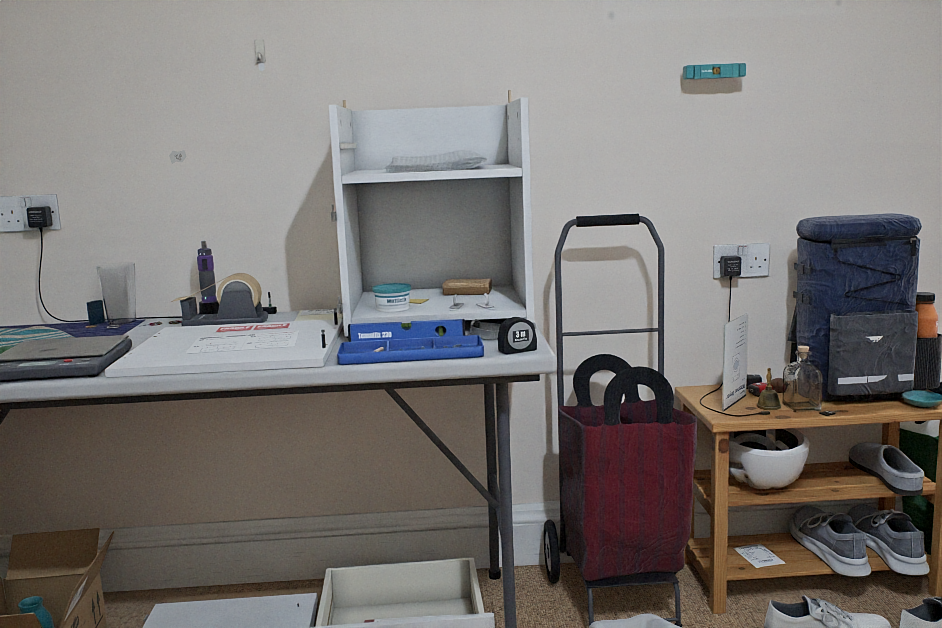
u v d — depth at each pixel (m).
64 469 2.279
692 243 2.258
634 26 2.147
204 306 2.123
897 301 2.066
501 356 1.661
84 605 1.995
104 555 2.085
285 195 2.178
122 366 1.635
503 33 2.133
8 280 2.180
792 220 2.261
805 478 2.209
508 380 1.698
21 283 2.183
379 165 2.113
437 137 2.107
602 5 2.134
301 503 2.333
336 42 2.116
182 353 1.720
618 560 2.035
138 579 2.325
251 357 1.664
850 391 2.060
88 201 2.154
